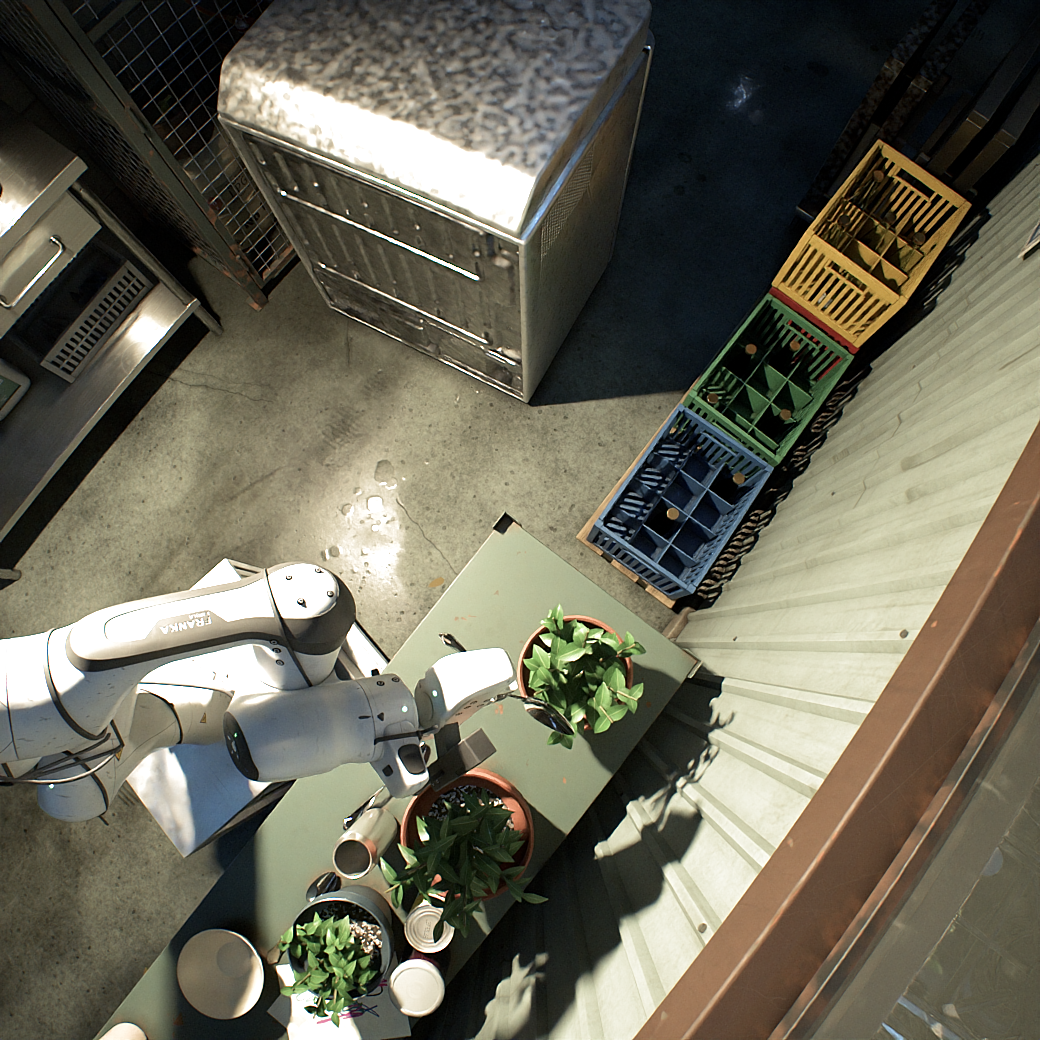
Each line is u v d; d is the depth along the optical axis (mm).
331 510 1982
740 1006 456
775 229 2148
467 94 1125
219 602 565
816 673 797
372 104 1123
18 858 1795
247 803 1123
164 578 1948
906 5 2348
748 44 2300
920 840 461
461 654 658
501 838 735
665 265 2122
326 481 1998
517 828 914
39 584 1945
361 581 1944
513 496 1986
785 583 1193
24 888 1779
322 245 1632
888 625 703
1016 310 958
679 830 838
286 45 1153
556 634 873
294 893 1012
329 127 1154
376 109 1121
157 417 2040
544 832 1029
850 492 1173
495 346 1716
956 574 574
